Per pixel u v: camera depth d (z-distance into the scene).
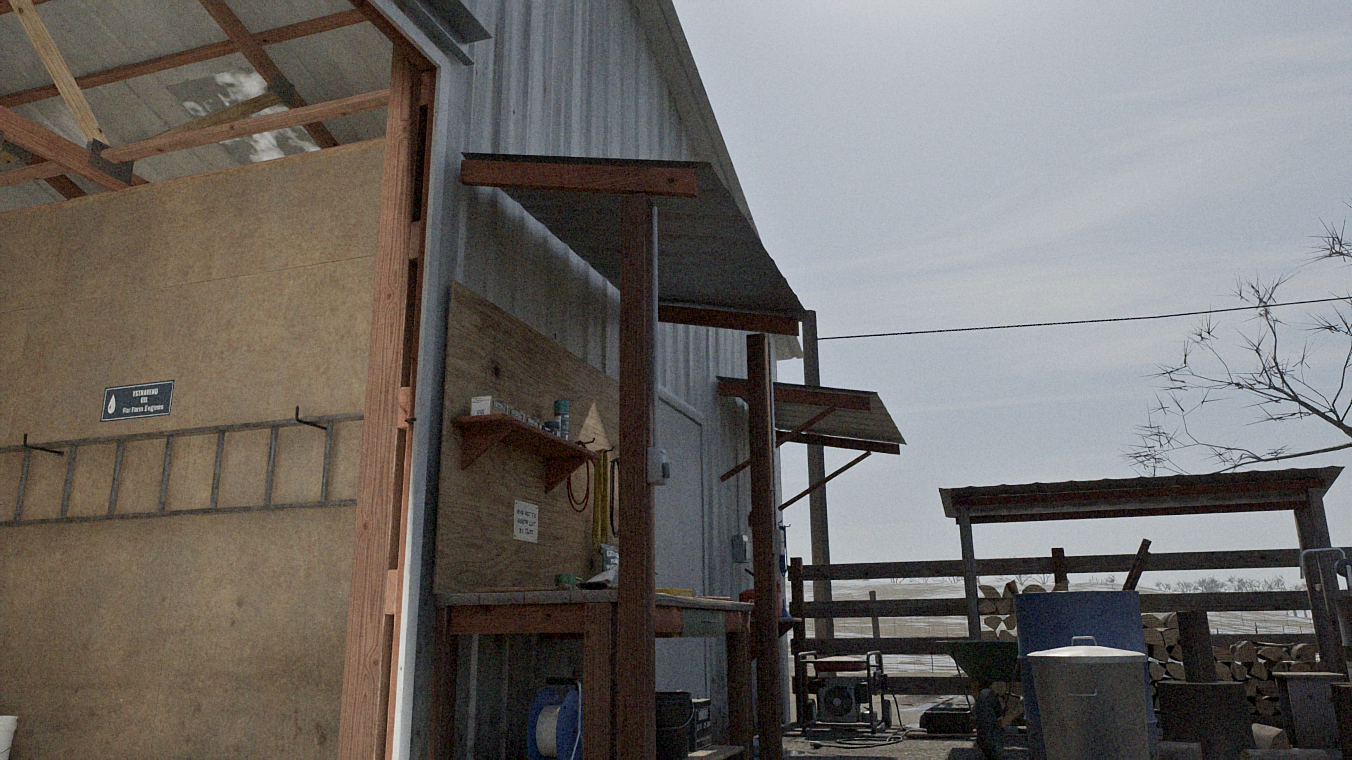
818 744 6.016
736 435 6.992
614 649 2.967
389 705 2.992
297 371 4.501
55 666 4.524
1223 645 7.023
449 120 3.633
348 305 4.502
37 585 4.684
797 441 8.269
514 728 3.663
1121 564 7.369
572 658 4.197
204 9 6.206
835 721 6.962
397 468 3.220
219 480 4.370
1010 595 7.059
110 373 4.882
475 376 3.545
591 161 3.433
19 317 5.202
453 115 3.665
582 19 5.033
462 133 3.718
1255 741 5.756
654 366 3.147
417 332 3.312
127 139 7.289
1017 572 7.590
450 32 3.638
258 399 4.534
